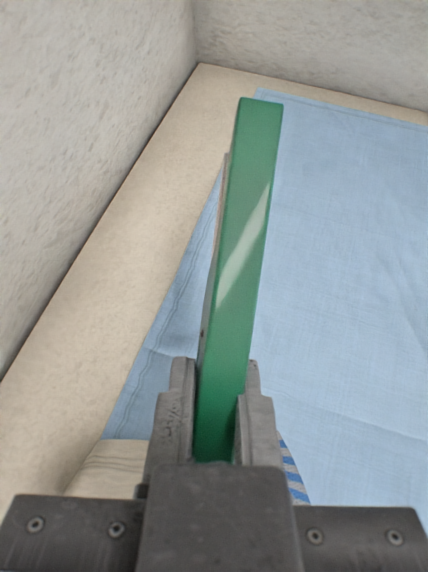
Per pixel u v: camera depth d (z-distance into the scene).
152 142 0.404
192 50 0.458
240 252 0.160
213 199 0.366
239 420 0.151
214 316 0.160
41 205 0.276
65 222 0.312
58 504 0.103
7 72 0.212
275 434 0.144
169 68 0.413
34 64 0.229
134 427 0.266
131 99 0.355
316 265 0.331
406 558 0.094
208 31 0.444
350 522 0.102
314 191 0.372
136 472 0.246
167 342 0.296
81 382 0.281
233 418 0.163
